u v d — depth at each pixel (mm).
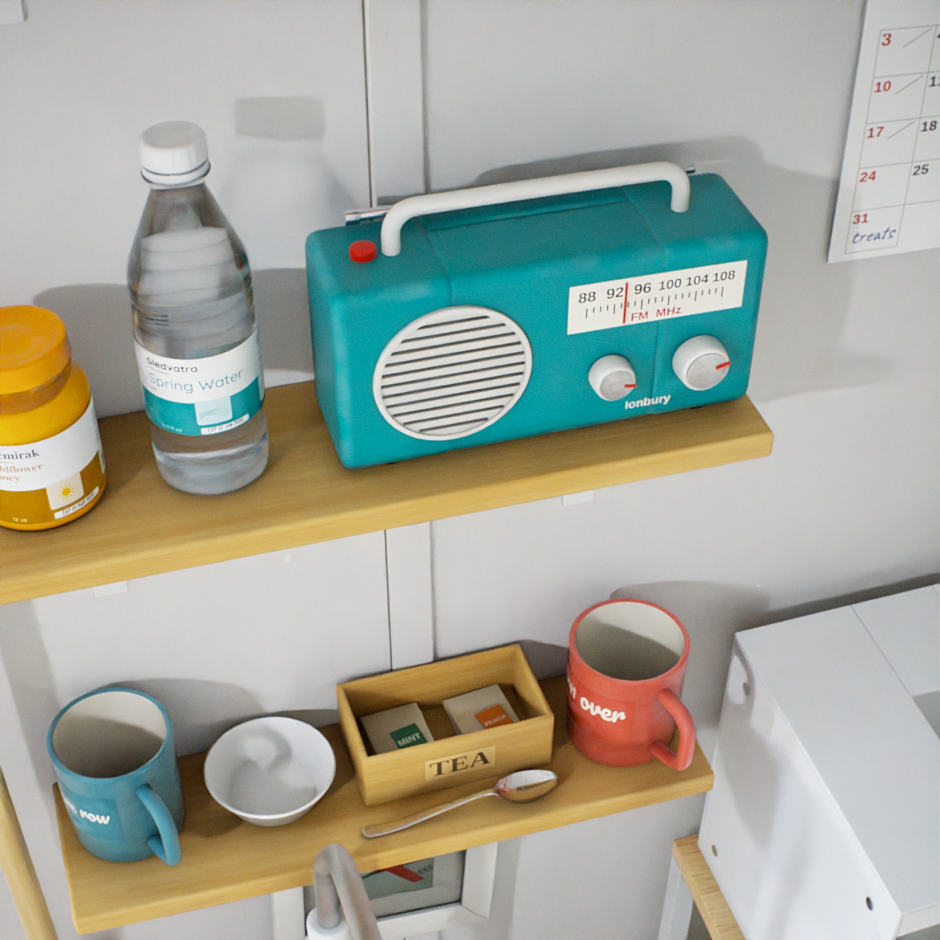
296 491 881
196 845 1090
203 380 819
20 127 793
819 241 990
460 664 1148
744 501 1132
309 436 915
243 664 1103
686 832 1400
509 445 909
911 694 1133
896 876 1020
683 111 898
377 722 1145
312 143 848
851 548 1201
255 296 904
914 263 1024
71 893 1061
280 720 1135
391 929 1328
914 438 1138
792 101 912
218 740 1120
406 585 1088
